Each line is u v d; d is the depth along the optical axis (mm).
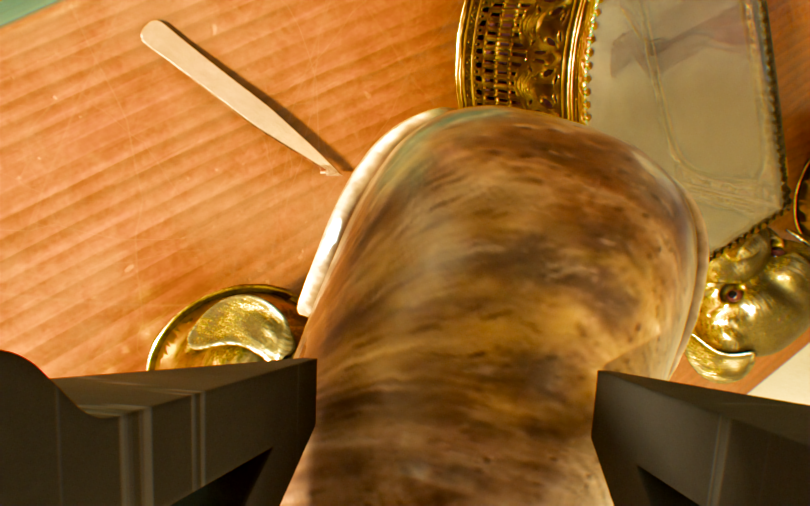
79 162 287
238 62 304
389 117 342
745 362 413
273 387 92
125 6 279
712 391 87
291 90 318
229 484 88
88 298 303
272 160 322
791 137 478
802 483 56
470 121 127
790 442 58
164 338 321
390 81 338
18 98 271
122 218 300
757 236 396
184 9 289
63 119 280
